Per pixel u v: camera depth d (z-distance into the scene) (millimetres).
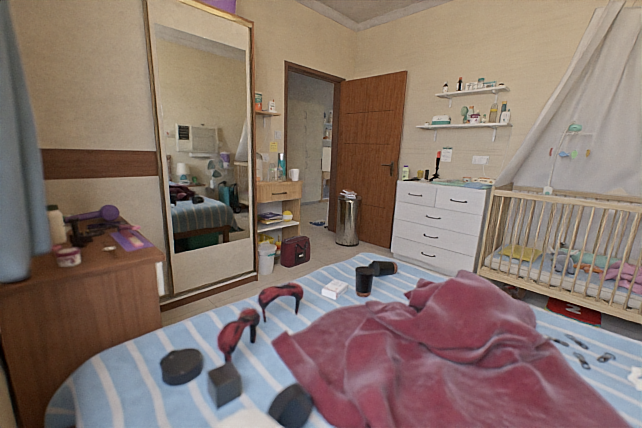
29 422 858
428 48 3006
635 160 2075
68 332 884
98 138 1569
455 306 1004
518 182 2601
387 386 746
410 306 1128
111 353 868
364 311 1171
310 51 3148
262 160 2702
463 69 2796
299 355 900
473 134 2812
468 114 2761
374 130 3334
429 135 3124
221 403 720
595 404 765
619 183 2143
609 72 2032
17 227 550
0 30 496
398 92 3066
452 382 799
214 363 870
